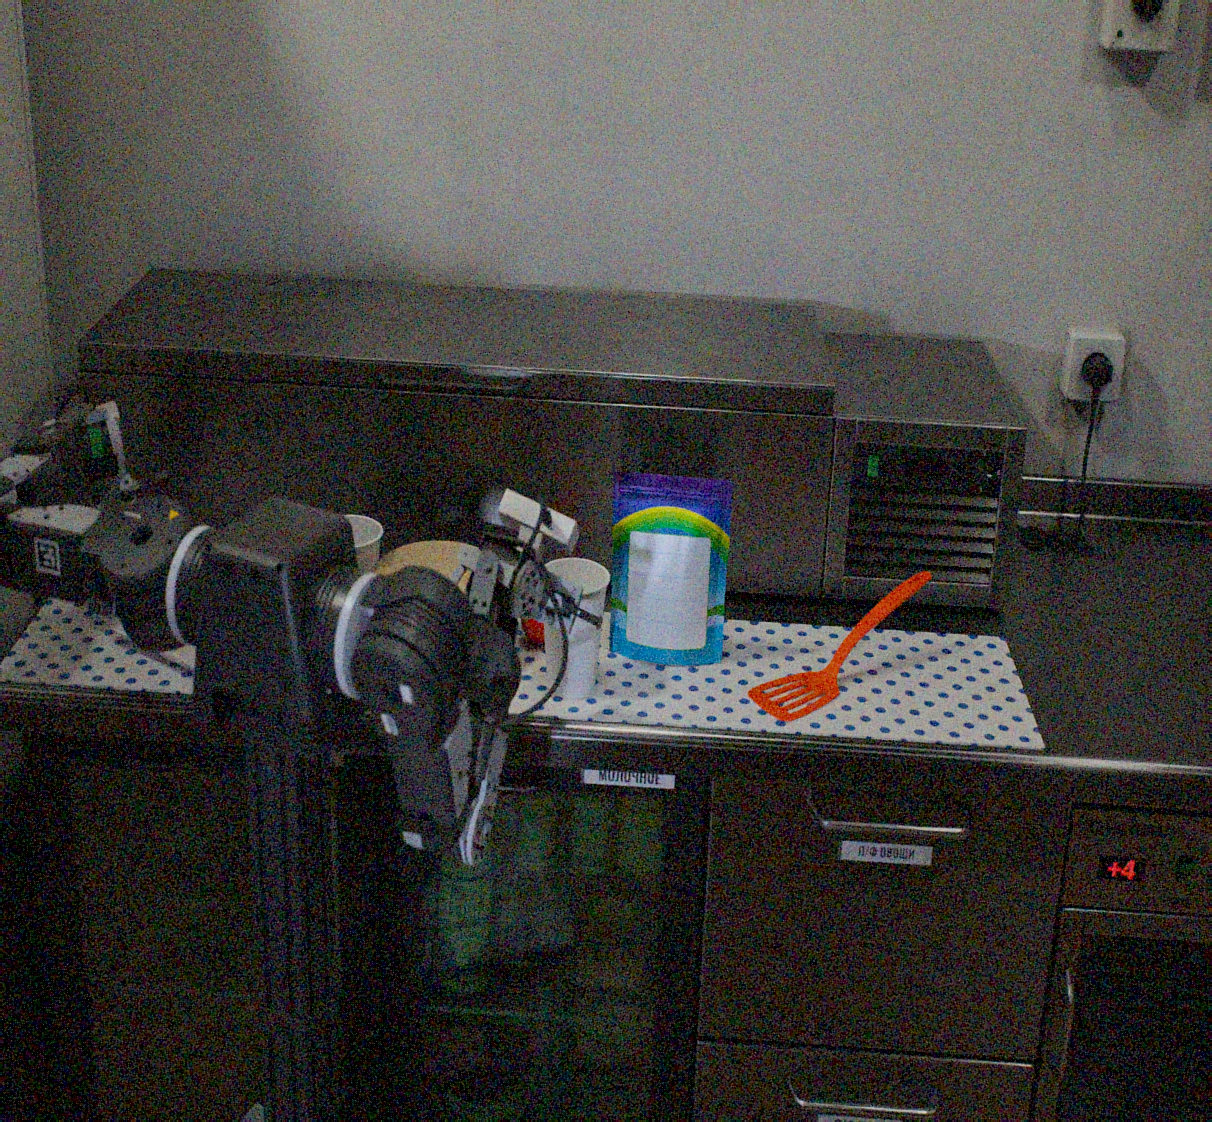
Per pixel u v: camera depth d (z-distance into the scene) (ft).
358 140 7.797
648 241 7.883
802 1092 6.930
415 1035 6.938
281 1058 5.486
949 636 6.967
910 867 6.545
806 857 6.555
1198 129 7.577
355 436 7.028
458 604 4.784
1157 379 7.975
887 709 6.413
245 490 7.137
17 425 7.384
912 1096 6.908
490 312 7.546
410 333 7.236
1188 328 7.884
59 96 7.802
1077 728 6.362
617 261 7.923
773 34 7.537
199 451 7.088
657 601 6.563
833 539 7.068
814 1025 6.816
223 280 7.819
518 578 5.374
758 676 6.601
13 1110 7.660
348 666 4.812
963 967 6.685
